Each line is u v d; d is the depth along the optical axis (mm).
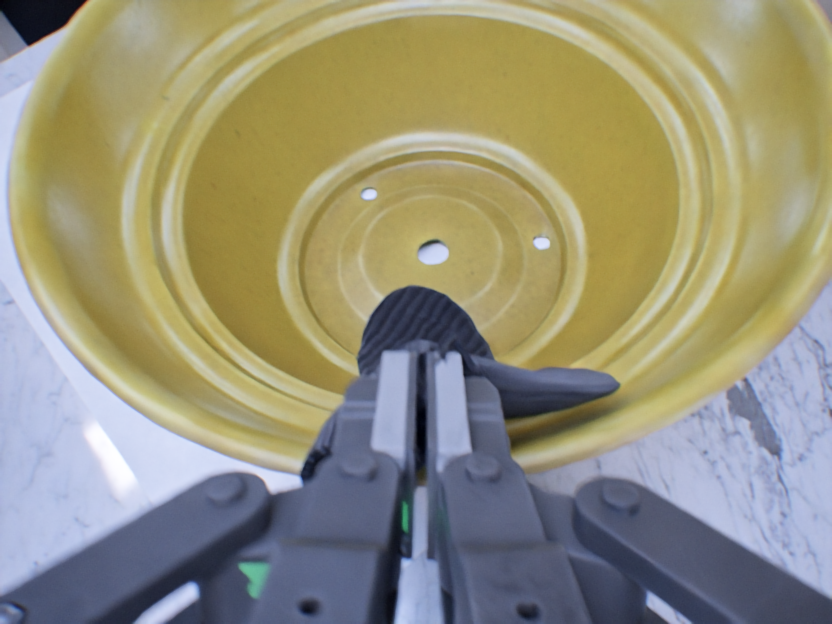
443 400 122
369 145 412
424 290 357
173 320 280
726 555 86
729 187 289
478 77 394
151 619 305
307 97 387
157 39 338
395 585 106
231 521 92
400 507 102
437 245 391
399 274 370
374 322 356
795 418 326
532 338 344
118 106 321
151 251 300
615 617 95
